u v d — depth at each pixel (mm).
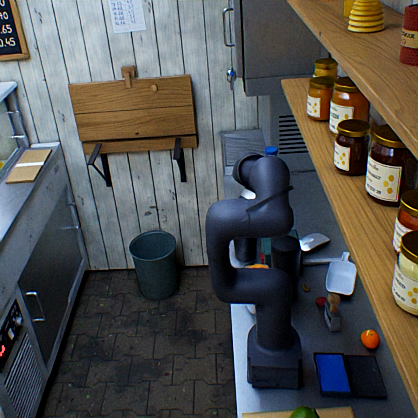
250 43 1740
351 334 1231
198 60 2241
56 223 2391
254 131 2360
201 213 2636
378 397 1067
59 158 2449
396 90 676
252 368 1095
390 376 1115
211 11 2135
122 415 2044
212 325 2427
